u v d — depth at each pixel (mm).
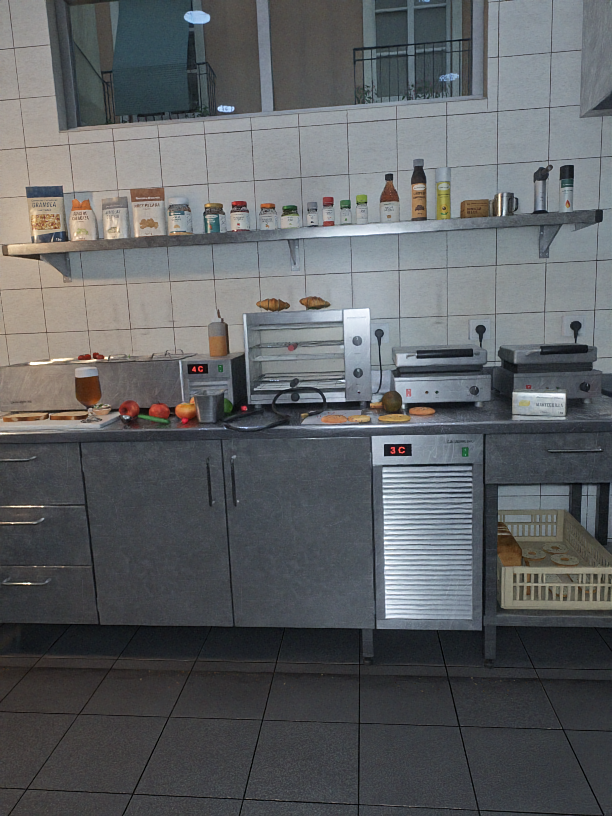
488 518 1944
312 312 2195
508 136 2357
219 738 1759
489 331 2454
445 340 2517
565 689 1910
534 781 1552
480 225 2159
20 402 2344
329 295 2534
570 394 2073
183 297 2600
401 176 2423
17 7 2464
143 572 2085
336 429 1914
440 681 1978
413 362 2129
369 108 2392
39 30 2470
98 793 1575
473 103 2349
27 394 2336
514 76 2318
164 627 2397
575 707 1825
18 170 2579
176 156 2501
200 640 2290
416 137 2392
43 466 2055
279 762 1655
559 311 2451
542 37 2285
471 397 2100
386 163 2420
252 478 1984
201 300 2594
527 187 2382
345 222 2359
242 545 2029
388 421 1929
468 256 2450
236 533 2024
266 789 1564
